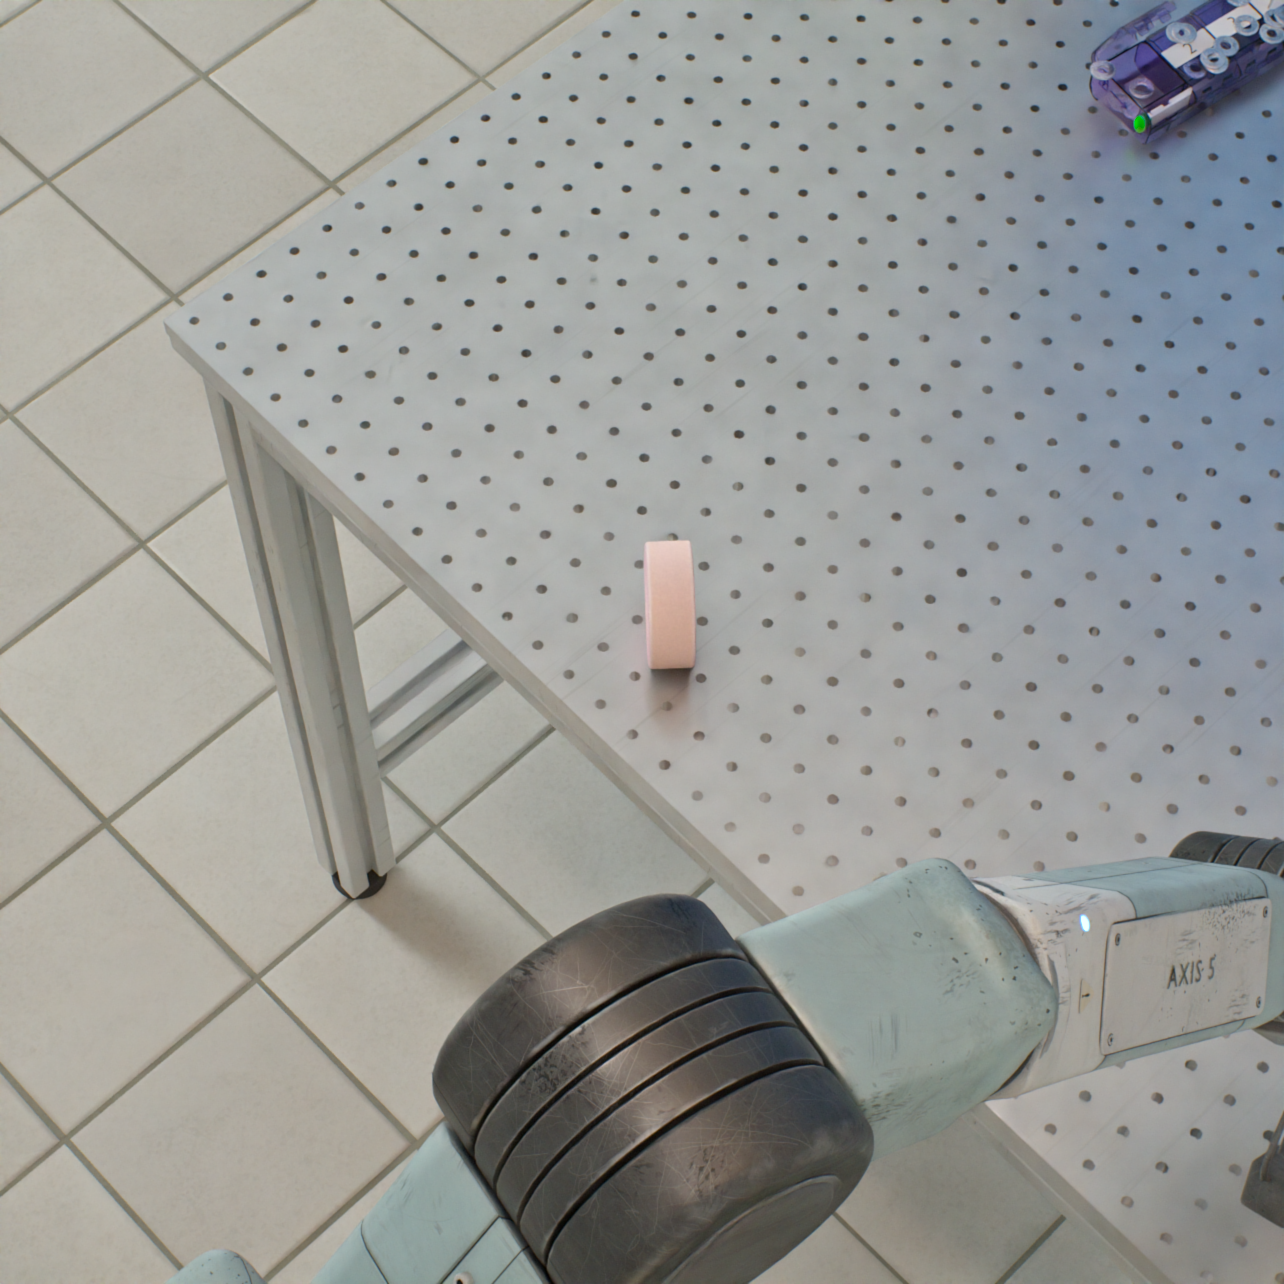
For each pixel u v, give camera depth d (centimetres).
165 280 254.9
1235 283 157.7
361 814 212.0
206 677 232.7
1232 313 156.6
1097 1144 130.7
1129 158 162.6
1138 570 147.6
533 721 230.4
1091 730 142.5
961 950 82.5
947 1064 79.9
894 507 149.7
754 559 148.0
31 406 247.5
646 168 162.3
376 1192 209.0
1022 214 160.4
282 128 264.6
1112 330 156.0
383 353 155.3
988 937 82.6
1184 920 92.9
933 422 152.7
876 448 151.8
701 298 157.3
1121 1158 130.3
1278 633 145.5
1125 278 157.9
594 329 156.1
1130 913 89.9
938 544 148.5
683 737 142.3
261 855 223.9
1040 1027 82.4
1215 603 146.5
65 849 224.3
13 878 222.9
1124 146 163.1
